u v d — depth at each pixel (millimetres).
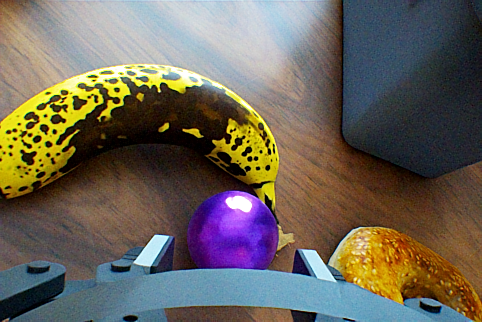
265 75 283
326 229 254
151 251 130
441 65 213
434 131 257
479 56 198
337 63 323
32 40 218
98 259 189
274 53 296
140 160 218
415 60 231
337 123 296
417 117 244
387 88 250
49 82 213
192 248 188
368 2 310
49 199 190
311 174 266
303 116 284
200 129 204
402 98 238
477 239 314
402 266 226
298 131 276
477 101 225
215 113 205
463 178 336
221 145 212
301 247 241
